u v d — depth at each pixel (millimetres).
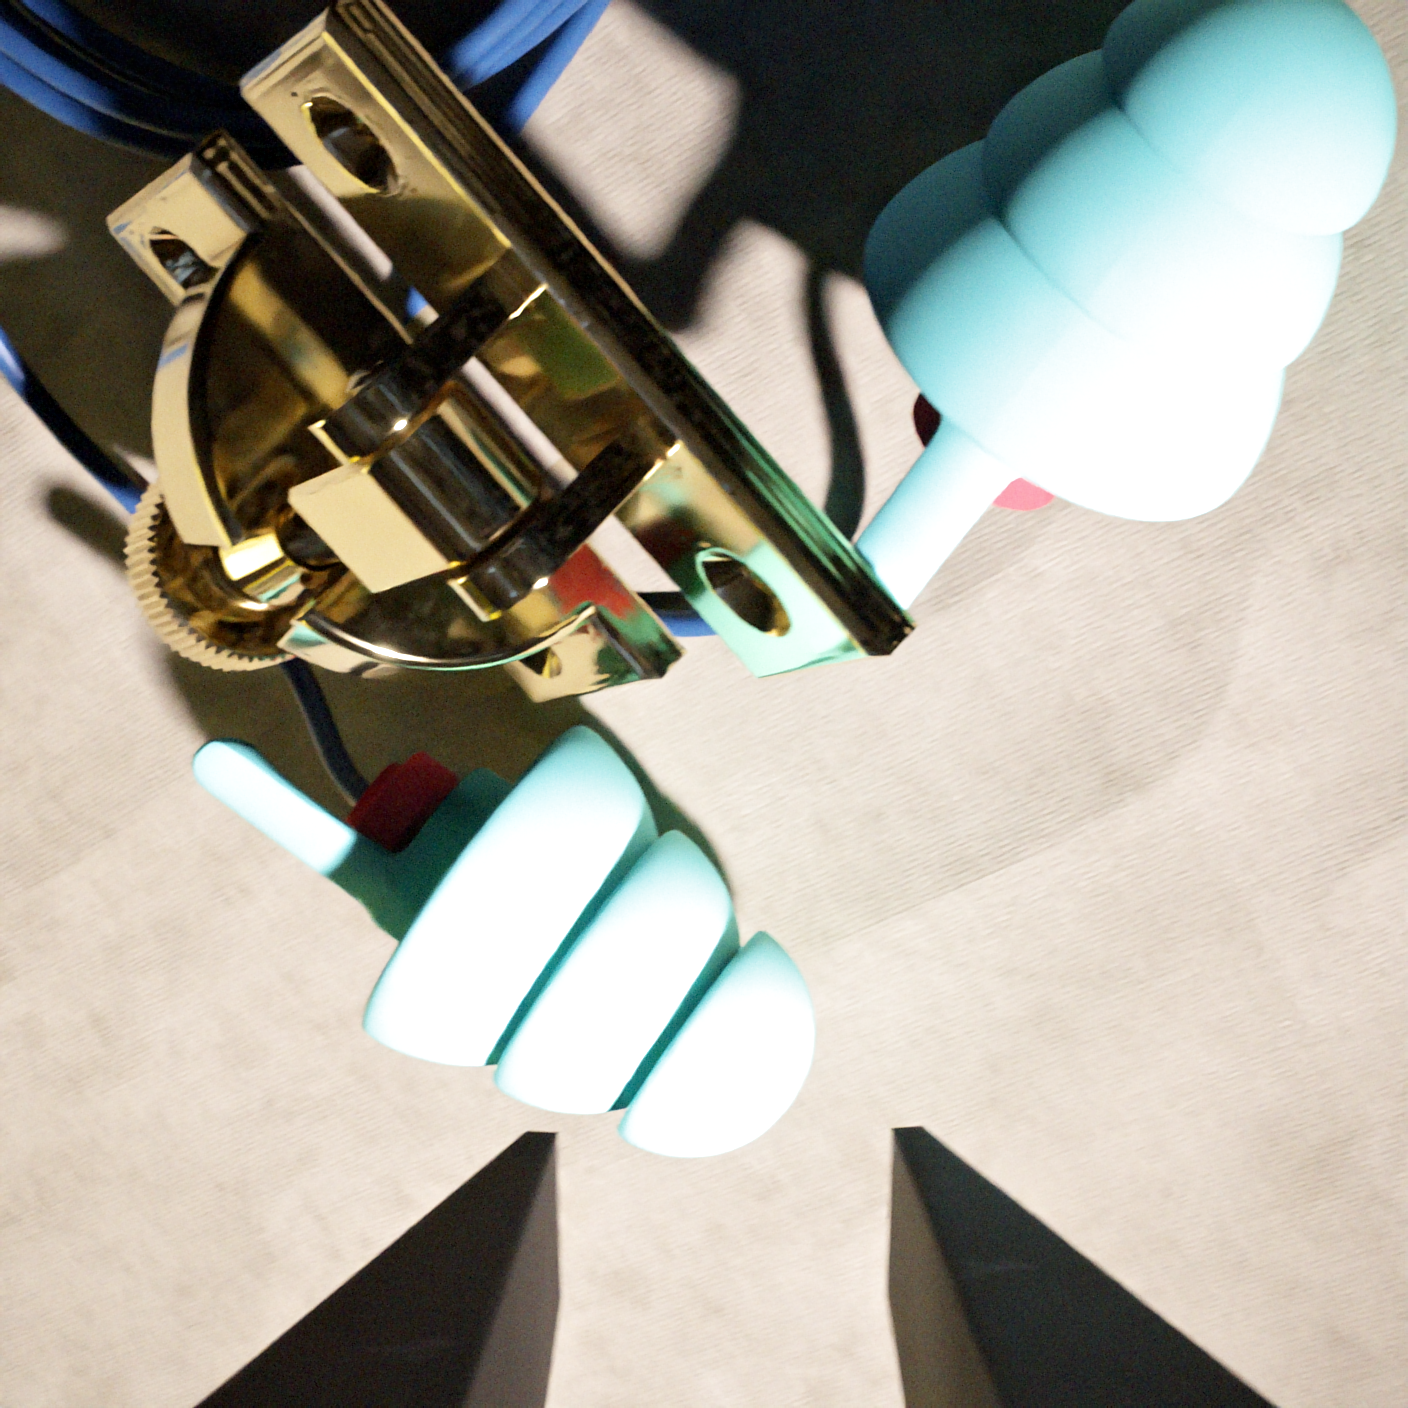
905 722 278
